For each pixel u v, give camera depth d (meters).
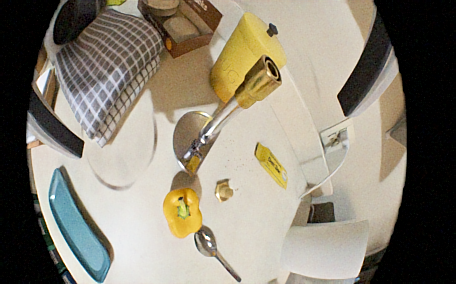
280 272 0.207
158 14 0.196
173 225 0.097
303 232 0.206
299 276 0.212
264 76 0.063
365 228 0.058
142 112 0.159
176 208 0.107
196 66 0.225
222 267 0.157
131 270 0.094
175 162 0.168
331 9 0.095
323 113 0.237
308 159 0.299
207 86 0.226
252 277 0.173
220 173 0.198
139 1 0.166
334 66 0.161
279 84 0.064
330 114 0.221
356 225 0.088
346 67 0.136
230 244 0.174
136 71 0.117
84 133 0.103
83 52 0.066
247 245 0.188
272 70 0.070
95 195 0.098
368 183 0.152
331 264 0.094
